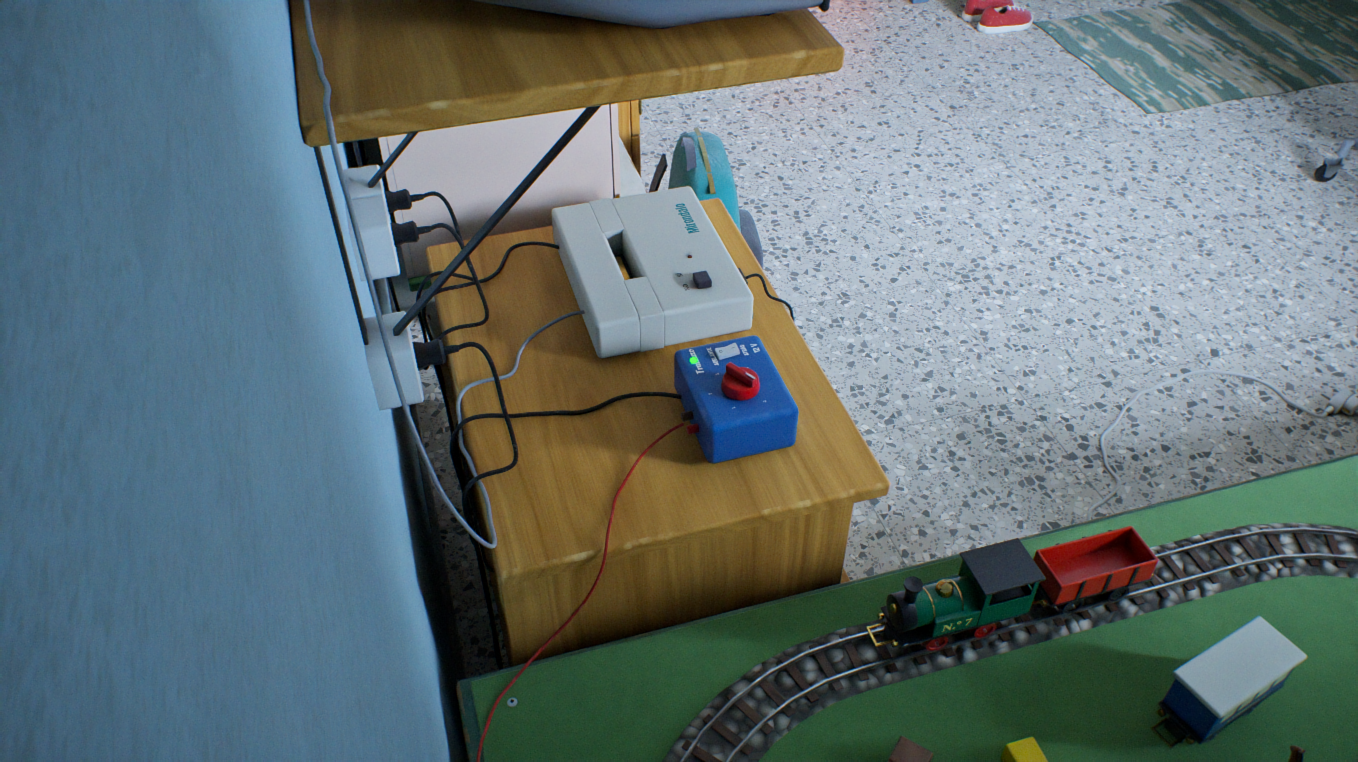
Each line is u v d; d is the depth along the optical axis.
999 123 2.897
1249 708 0.984
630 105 2.210
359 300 1.053
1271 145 2.813
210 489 0.257
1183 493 1.927
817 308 2.315
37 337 0.163
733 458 1.128
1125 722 1.012
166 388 0.235
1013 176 2.702
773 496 1.102
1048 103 2.978
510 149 1.424
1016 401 2.102
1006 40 3.266
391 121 0.763
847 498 1.109
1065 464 1.979
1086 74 3.104
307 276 0.592
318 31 0.849
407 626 0.807
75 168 0.201
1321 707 1.023
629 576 1.108
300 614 0.347
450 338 1.285
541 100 0.786
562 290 1.353
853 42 3.256
